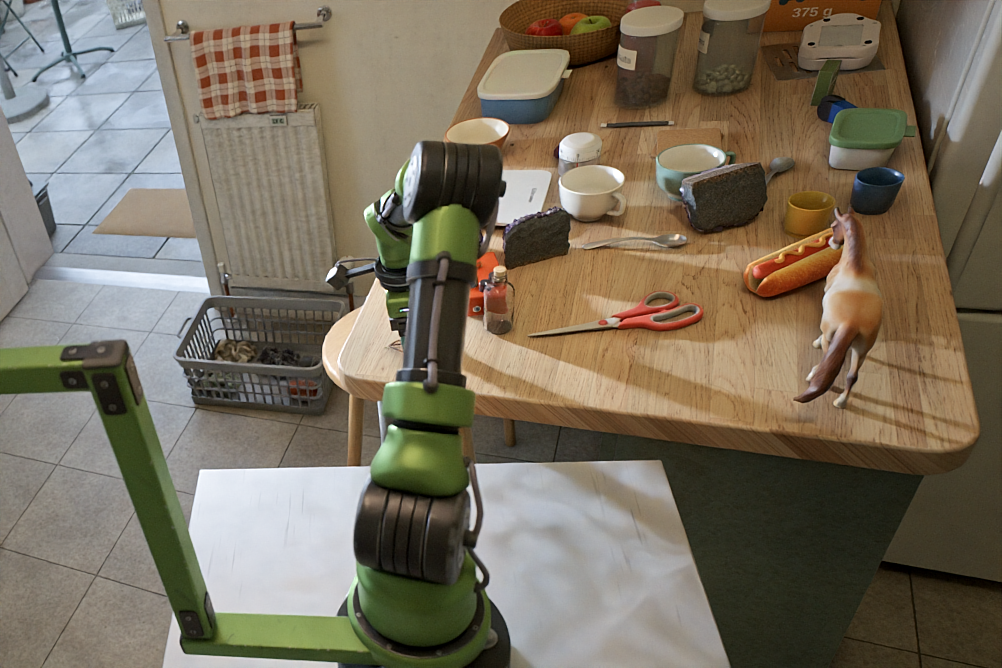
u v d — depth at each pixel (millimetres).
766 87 1483
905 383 963
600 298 1198
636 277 1211
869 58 1432
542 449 2157
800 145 1337
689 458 1073
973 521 1536
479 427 2266
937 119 1258
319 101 2292
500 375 1138
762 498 1062
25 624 2177
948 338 993
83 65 5303
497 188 724
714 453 1051
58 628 2140
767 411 984
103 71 5125
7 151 3255
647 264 1225
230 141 2426
